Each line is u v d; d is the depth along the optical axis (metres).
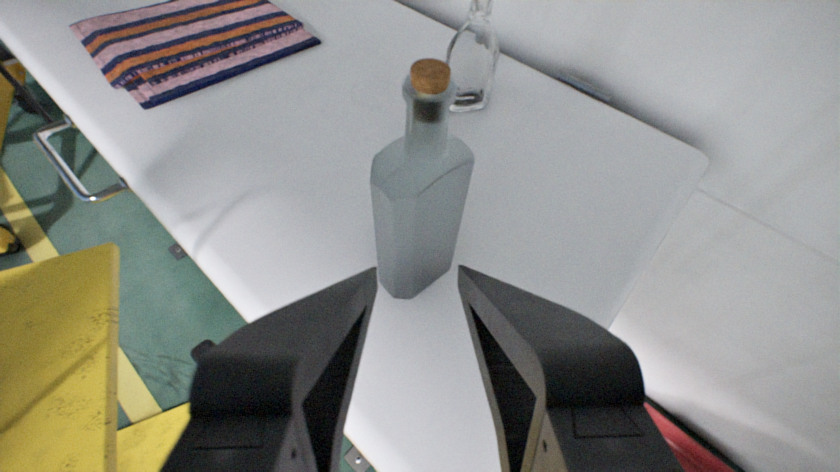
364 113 0.433
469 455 0.236
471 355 0.274
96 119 0.397
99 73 0.444
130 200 1.081
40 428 0.237
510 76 0.501
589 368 0.069
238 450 0.062
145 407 0.769
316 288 0.297
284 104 0.433
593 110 0.467
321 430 0.096
